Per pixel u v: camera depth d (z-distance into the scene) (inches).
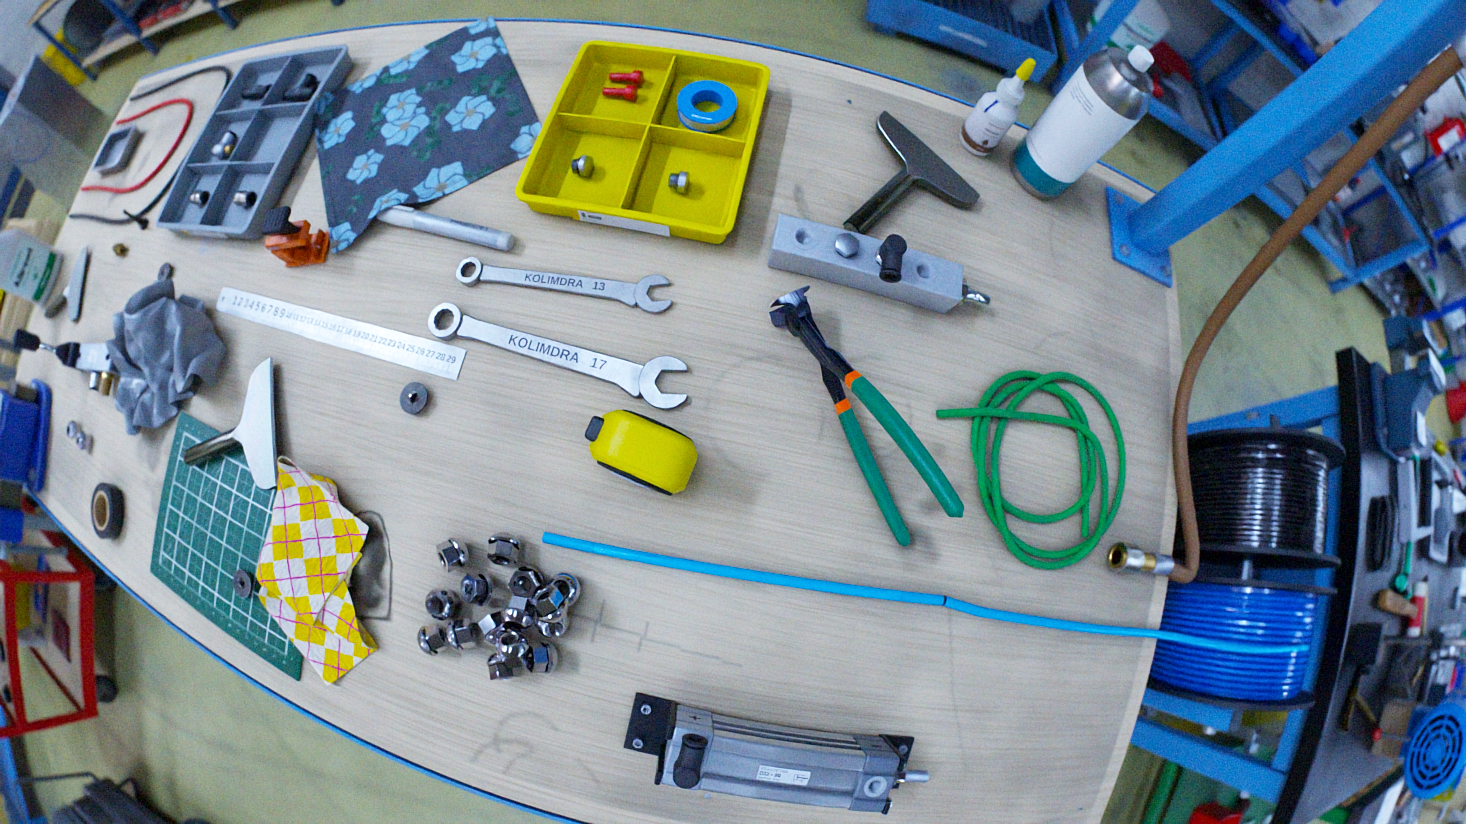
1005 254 16.73
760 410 15.71
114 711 42.18
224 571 14.40
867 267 15.16
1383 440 14.50
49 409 15.16
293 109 17.01
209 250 16.61
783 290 16.32
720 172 16.87
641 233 16.59
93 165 16.87
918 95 17.83
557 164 16.89
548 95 17.56
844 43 59.15
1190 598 17.80
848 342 16.08
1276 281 55.94
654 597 14.81
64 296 15.75
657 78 17.57
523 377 15.79
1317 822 37.80
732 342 16.03
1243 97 54.43
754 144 17.22
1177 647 17.58
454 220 16.09
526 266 16.38
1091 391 15.75
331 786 43.43
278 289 16.27
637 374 15.61
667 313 16.15
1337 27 25.99
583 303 16.18
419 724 13.97
